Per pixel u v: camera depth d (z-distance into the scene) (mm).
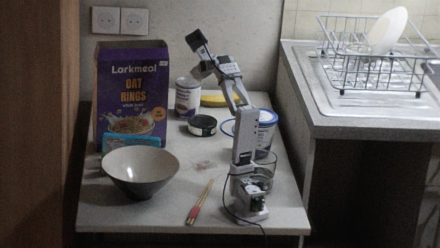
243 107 1993
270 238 2757
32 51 1992
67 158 2272
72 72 2353
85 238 2011
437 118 2227
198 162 2279
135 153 2151
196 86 2466
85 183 2138
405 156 2440
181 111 2494
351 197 2967
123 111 2254
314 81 2397
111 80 2206
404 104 2313
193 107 2491
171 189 2141
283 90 2601
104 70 2189
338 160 2900
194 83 2489
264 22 2665
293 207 2107
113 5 2603
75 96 2503
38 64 2007
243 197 2038
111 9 2598
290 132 2464
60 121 2074
